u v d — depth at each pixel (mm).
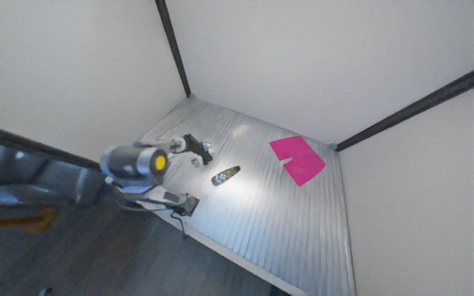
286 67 520
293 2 358
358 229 465
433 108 383
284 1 365
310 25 384
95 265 931
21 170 808
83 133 447
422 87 381
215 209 515
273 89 633
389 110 475
